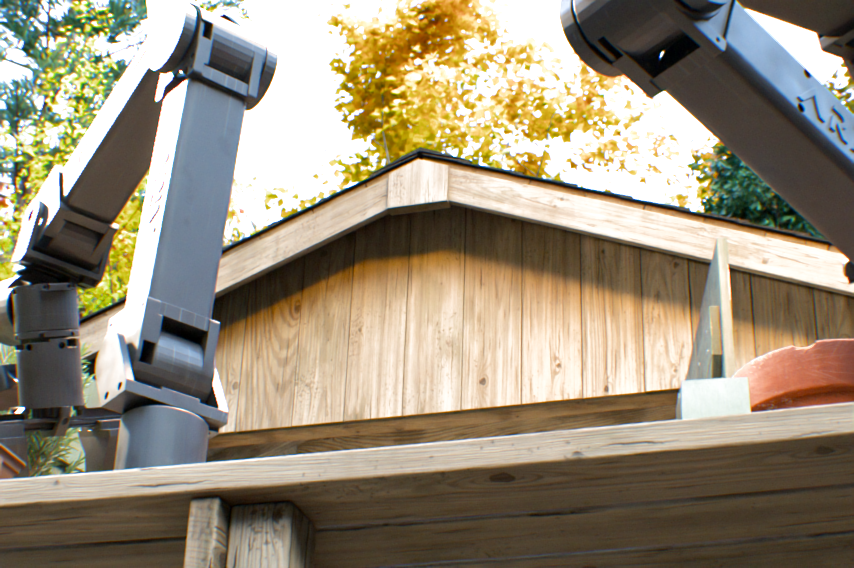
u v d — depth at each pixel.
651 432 0.838
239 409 3.715
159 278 1.078
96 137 1.286
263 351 3.774
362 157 23.960
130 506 0.928
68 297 1.318
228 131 1.150
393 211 3.696
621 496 0.887
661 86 0.849
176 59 1.154
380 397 3.616
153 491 0.912
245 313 3.843
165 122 1.157
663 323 3.491
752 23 0.850
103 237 1.325
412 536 0.954
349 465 0.882
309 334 3.757
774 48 0.855
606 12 0.827
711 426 0.829
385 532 0.950
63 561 1.024
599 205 3.528
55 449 1.504
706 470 0.850
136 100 1.246
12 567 1.040
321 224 3.733
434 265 3.748
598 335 3.526
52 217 1.299
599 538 0.948
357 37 23.375
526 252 3.688
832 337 3.354
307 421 3.642
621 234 3.475
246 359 3.778
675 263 3.555
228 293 3.888
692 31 0.813
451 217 3.800
